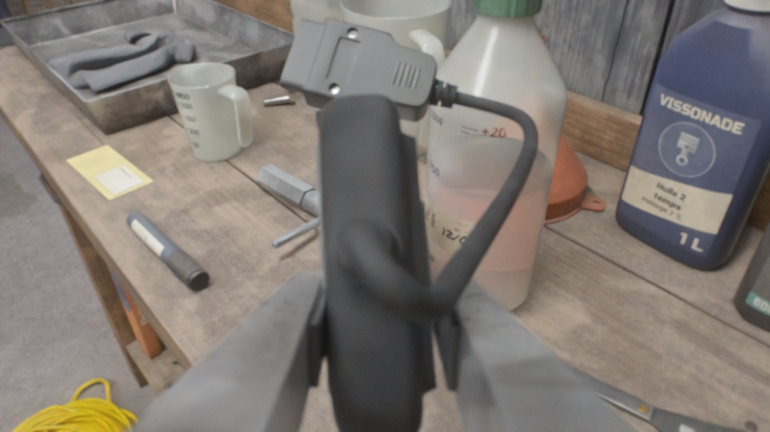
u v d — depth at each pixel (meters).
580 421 0.071
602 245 0.509
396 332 0.114
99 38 1.002
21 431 1.254
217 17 0.998
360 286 0.109
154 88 0.702
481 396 0.086
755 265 0.410
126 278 0.486
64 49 0.958
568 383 0.081
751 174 0.417
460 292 0.104
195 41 0.977
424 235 0.133
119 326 1.274
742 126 0.401
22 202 2.088
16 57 0.940
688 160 0.443
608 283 0.468
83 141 0.688
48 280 1.735
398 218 0.120
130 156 0.655
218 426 0.067
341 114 0.124
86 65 0.838
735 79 0.394
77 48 0.961
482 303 0.118
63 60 0.821
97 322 1.589
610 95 0.612
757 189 0.431
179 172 0.624
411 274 0.120
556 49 0.640
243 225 0.542
